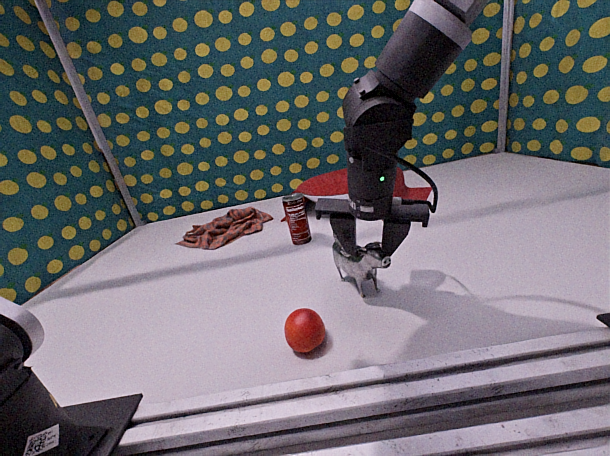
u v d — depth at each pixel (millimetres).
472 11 206
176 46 986
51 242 806
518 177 814
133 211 1160
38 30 913
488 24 986
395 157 254
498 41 997
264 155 1128
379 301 434
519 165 915
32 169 794
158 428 268
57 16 948
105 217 1039
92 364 433
